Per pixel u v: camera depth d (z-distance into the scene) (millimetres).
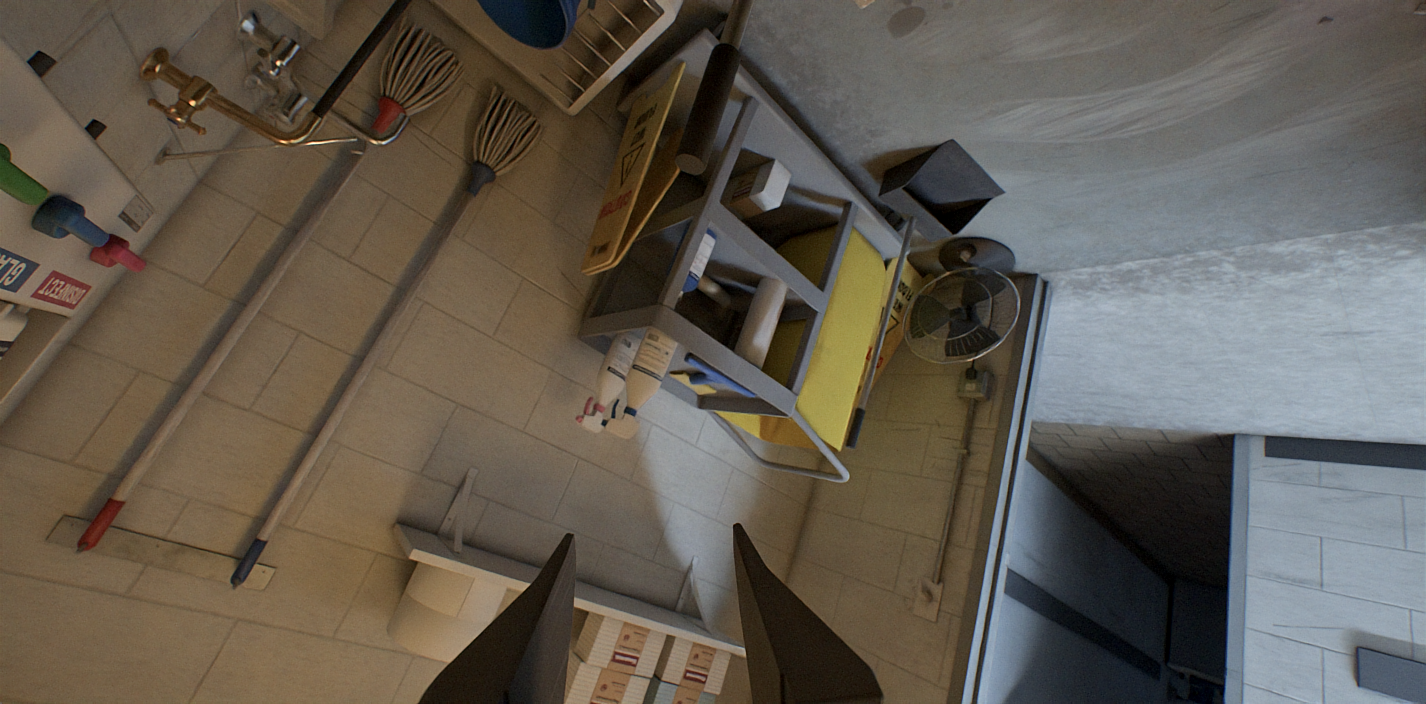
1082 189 1604
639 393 1390
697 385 1799
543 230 1675
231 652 1198
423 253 1472
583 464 1707
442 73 1444
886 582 1881
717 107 518
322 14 715
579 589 1529
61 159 433
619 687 1494
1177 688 4944
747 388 1466
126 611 1108
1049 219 1754
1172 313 1929
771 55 1592
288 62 1007
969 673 1575
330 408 1330
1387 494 2065
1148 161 1448
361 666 1336
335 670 1305
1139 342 2144
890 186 1764
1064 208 1692
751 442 2120
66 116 409
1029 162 1590
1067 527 3769
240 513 1220
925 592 1745
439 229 1500
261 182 1277
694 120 511
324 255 1341
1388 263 1452
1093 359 2367
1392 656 1875
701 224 1403
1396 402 1908
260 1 978
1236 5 1081
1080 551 3873
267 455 1254
